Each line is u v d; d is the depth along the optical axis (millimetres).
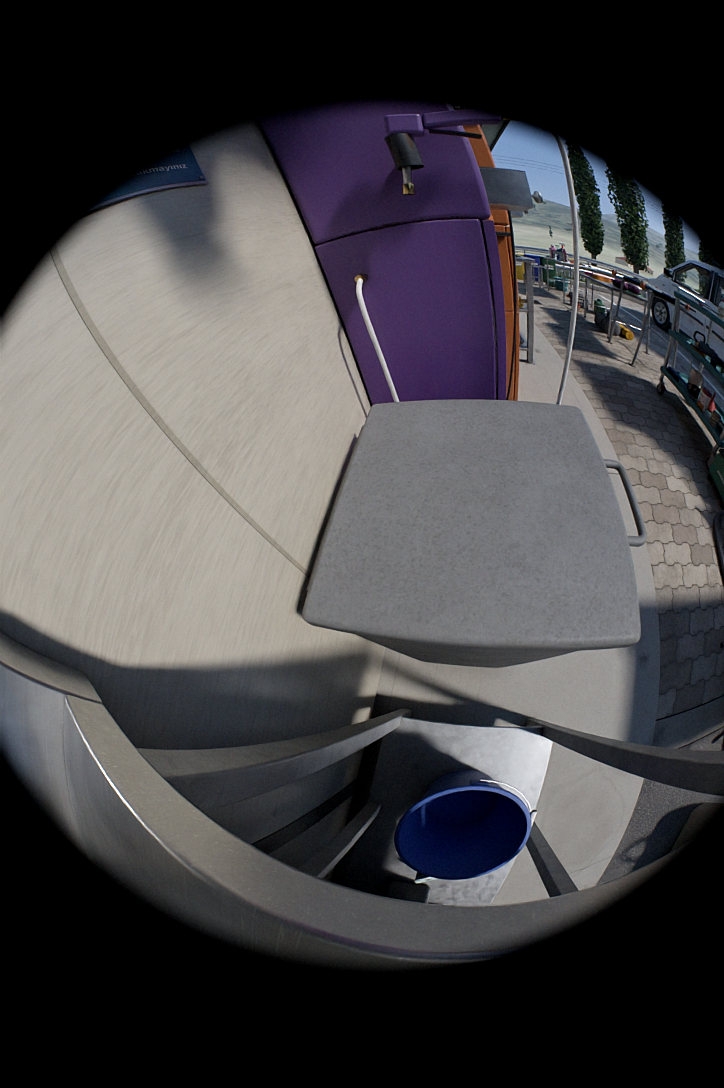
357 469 357
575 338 1681
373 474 345
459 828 380
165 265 99
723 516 619
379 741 708
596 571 214
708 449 804
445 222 213
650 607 648
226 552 248
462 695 729
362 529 306
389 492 324
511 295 684
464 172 114
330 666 468
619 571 206
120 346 102
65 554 93
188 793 73
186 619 198
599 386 1273
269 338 262
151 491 163
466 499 293
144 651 151
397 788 490
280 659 330
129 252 57
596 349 1538
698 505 716
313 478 399
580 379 1341
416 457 343
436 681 773
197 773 87
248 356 239
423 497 308
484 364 442
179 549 194
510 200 179
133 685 133
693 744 277
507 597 230
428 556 271
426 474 324
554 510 259
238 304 200
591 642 187
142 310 105
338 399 451
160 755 83
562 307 2234
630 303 2582
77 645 93
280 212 181
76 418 88
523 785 414
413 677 797
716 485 659
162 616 173
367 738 350
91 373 88
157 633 166
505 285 655
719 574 536
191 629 202
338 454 469
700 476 767
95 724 54
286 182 147
